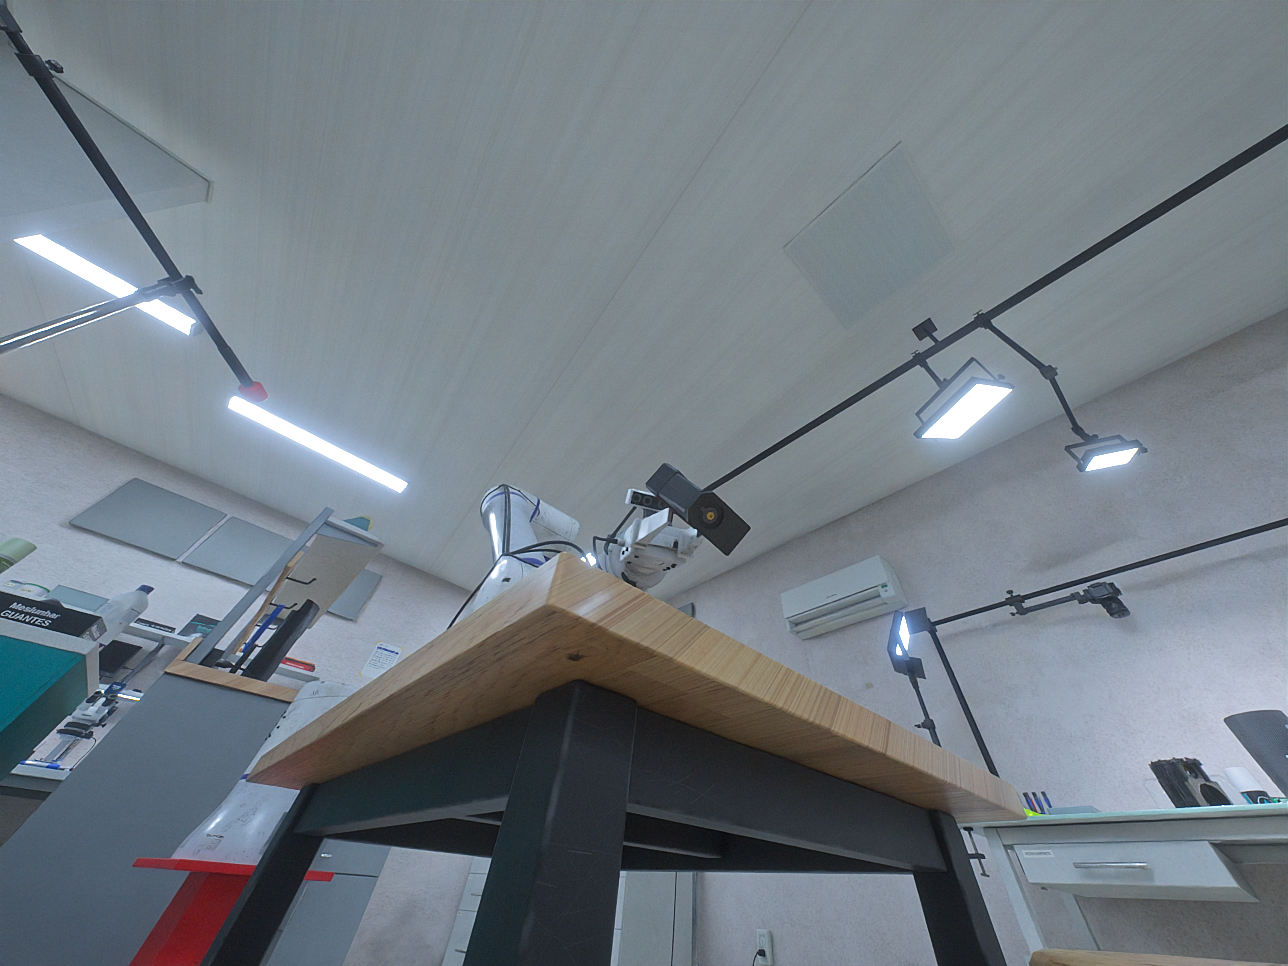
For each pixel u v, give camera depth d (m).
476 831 0.520
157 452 3.220
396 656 3.685
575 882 0.152
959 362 2.369
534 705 0.209
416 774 0.281
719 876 2.484
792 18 1.495
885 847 0.300
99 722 2.402
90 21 1.593
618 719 0.198
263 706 1.139
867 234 1.939
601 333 2.359
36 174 1.323
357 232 2.060
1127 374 2.366
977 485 2.691
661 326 2.313
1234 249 1.917
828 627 2.812
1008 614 2.192
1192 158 1.704
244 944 0.365
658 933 2.253
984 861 1.770
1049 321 2.185
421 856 3.141
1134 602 1.883
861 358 2.383
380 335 2.439
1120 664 1.808
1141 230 1.885
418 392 2.705
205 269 2.225
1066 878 1.179
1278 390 1.935
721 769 0.234
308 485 3.397
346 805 0.345
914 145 1.721
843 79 1.596
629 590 0.181
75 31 1.614
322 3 1.529
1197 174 1.738
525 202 1.934
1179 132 1.651
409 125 1.761
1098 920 1.498
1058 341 2.256
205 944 0.651
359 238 2.079
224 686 1.110
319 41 1.599
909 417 2.642
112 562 2.843
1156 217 1.660
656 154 1.785
